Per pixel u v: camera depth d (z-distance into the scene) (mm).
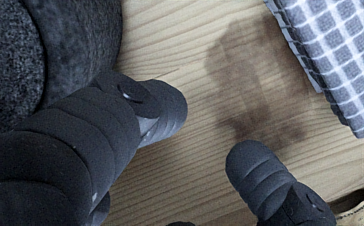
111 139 66
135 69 240
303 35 187
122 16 227
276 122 277
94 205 60
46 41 150
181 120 104
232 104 265
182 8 234
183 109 105
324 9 182
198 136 268
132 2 226
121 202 272
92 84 79
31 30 148
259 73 261
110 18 193
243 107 268
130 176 267
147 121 81
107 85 80
